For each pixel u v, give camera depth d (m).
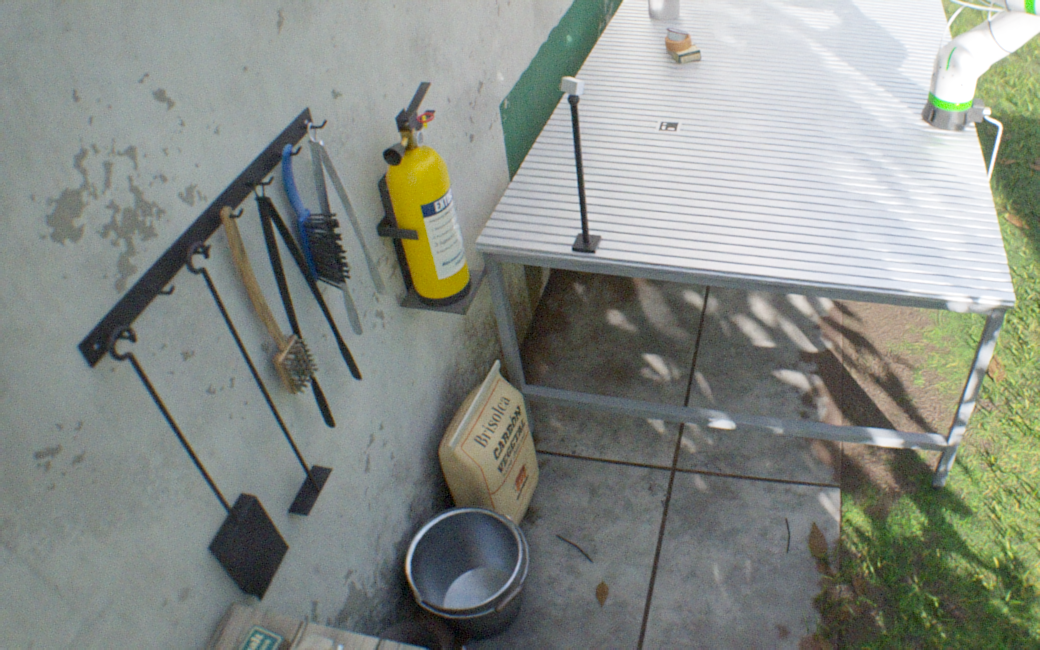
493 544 1.980
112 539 0.923
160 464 1.016
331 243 1.347
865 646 1.883
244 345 1.206
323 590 1.474
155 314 0.998
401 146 1.520
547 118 2.789
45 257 0.808
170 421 0.995
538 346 2.706
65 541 0.845
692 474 2.305
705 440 2.405
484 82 2.167
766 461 2.345
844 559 2.084
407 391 1.839
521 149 2.542
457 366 2.147
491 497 1.973
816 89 2.576
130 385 0.955
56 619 0.827
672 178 2.154
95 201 0.878
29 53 0.760
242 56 1.139
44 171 0.797
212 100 1.081
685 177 2.159
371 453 1.669
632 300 2.898
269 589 1.288
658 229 1.976
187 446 1.031
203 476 1.071
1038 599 1.970
